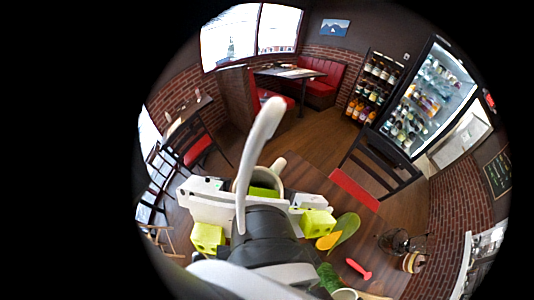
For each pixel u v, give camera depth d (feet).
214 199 0.203
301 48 3.901
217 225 0.198
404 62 2.196
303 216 0.335
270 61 3.528
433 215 3.850
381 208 3.921
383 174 4.756
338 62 3.971
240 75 1.386
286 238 0.197
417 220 4.010
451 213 2.604
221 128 4.100
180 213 1.761
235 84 1.735
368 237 0.985
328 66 4.353
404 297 1.782
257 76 3.821
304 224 0.323
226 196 0.231
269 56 3.115
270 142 4.257
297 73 3.145
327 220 0.334
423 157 7.075
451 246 1.638
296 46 3.598
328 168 4.238
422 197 4.805
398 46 1.614
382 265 0.845
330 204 1.077
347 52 3.315
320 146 4.671
